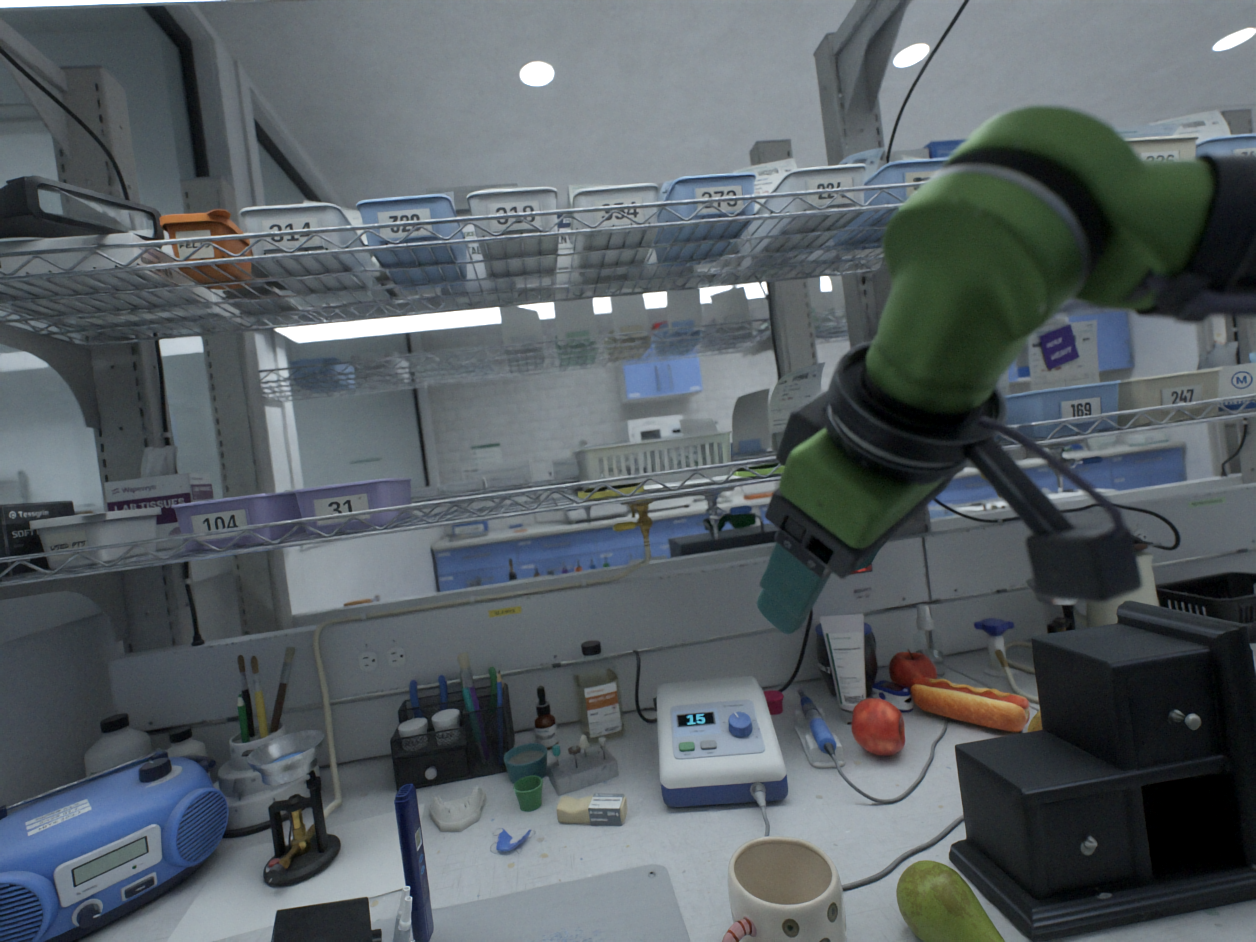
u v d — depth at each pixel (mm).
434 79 1920
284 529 765
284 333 1713
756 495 4040
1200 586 1088
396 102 2009
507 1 1643
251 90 1813
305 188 2342
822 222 814
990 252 178
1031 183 169
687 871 614
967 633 1087
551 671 998
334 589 1978
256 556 1299
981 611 1091
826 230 842
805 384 957
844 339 1829
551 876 633
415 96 1991
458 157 2396
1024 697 799
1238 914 482
